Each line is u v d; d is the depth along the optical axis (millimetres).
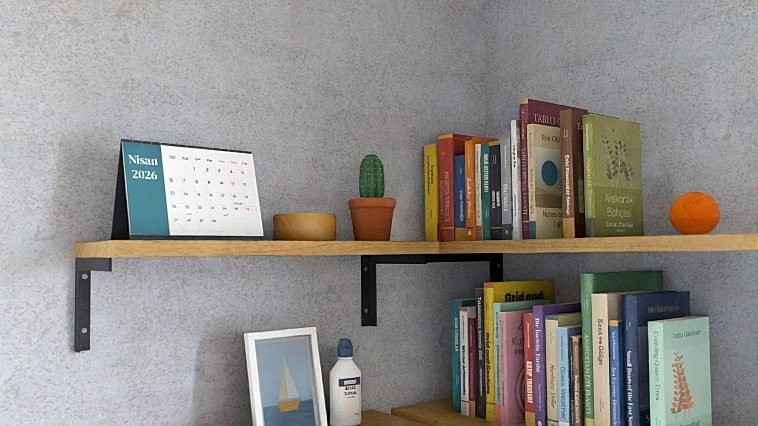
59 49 1034
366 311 1342
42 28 1021
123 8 1095
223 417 1161
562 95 1409
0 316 968
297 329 1141
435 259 1429
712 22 1163
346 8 1358
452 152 1349
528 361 1170
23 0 1007
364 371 1339
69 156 1035
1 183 978
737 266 1121
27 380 985
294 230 1107
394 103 1419
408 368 1405
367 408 1339
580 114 1143
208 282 1158
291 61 1276
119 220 997
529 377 1167
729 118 1137
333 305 1304
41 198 1009
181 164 1022
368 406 1341
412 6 1462
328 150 1316
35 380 991
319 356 1280
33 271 997
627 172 1144
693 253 1181
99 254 925
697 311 1172
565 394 1105
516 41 1510
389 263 1304
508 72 1526
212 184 1046
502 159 1234
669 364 982
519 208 1209
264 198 1229
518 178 1212
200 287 1149
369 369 1347
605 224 1100
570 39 1396
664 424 969
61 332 1016
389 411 1371
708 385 1044
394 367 1384
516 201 1209
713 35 1162
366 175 1232
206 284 1155
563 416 1106
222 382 1163
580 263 1364
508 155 1223
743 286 1112
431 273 1455
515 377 1213
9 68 991
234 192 1067
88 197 1049
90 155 1053
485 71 1582
